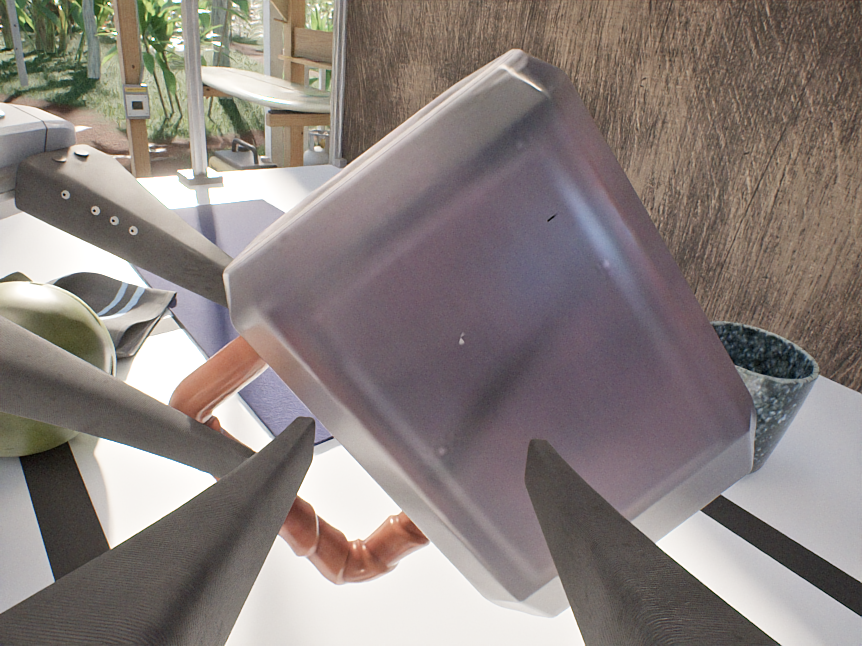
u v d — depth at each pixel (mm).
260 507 69
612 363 116
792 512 385
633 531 69
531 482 100
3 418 307
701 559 341
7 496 328
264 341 107
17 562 290
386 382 109
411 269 104
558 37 716
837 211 527
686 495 131
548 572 127
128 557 52
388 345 107
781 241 570
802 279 563
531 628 290
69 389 122
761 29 542
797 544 358
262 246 103
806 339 572
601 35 671
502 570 125
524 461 118
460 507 119
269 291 102
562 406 116
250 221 794
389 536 156
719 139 595
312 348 105
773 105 549
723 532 363
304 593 294
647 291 114
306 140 4027
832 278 542
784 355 416
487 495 119
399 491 120
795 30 520
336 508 349
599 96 691
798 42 520
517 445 117
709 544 352
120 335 481
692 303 122
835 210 528
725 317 632
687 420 123
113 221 182
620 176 113
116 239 186
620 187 111
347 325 105
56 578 285
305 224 103
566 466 91
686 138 622
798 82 528
